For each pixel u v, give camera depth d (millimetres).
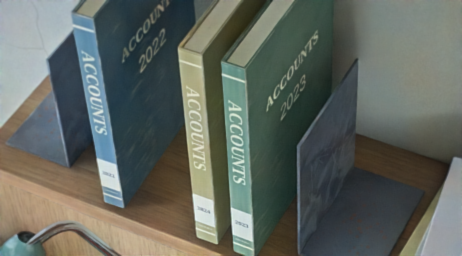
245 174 1049
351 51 1156
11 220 1674
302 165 1049
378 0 1097
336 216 1157
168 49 1158
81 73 1172
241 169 1047
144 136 1168
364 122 1215
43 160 1223
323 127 1067
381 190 1176
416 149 1206
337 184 1166
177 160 1216
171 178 1201
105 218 1185
